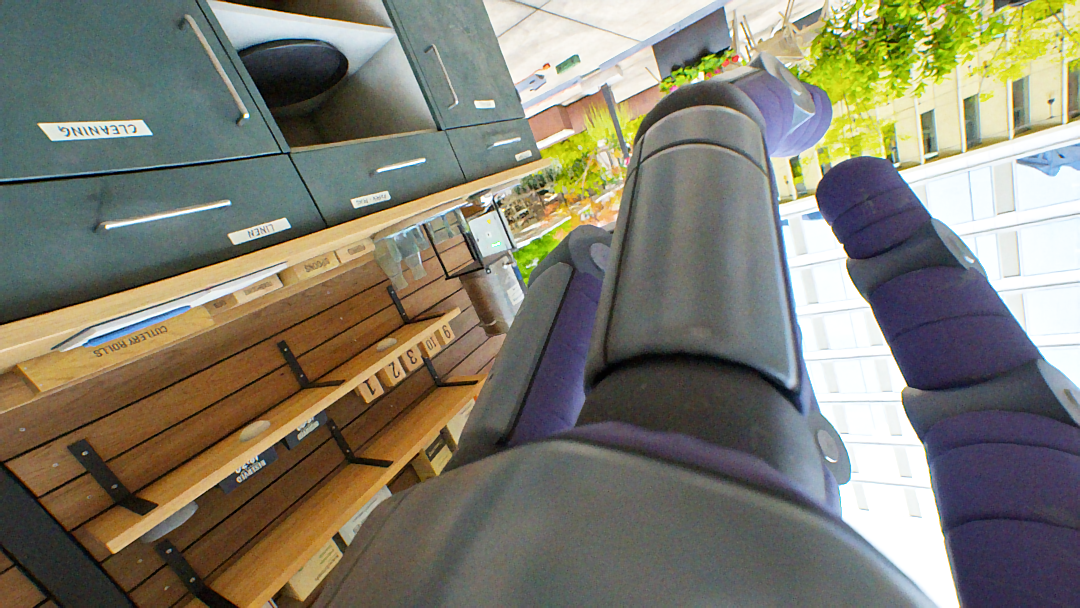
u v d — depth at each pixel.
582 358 0.085
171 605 1.072
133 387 1.059
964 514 0.075
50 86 0.617
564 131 6.038
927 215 0.108
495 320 1.755
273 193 0.818
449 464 0.073
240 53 0.959
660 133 0.065
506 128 1.489
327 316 1.472
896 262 0.107
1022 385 0.084
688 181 0.053
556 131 6.092
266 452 1.094
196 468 1.030
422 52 1.213
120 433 1.031
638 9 3.393
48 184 0.596
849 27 4.514
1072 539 0.066
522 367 0.080
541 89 4.716
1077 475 0.072
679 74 4.840
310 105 1.395
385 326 1.650
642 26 3.928
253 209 0.785
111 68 0.668
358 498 1.207
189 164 0.724
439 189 1.178
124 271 0.635
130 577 1.014
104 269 0.619
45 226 0.586
